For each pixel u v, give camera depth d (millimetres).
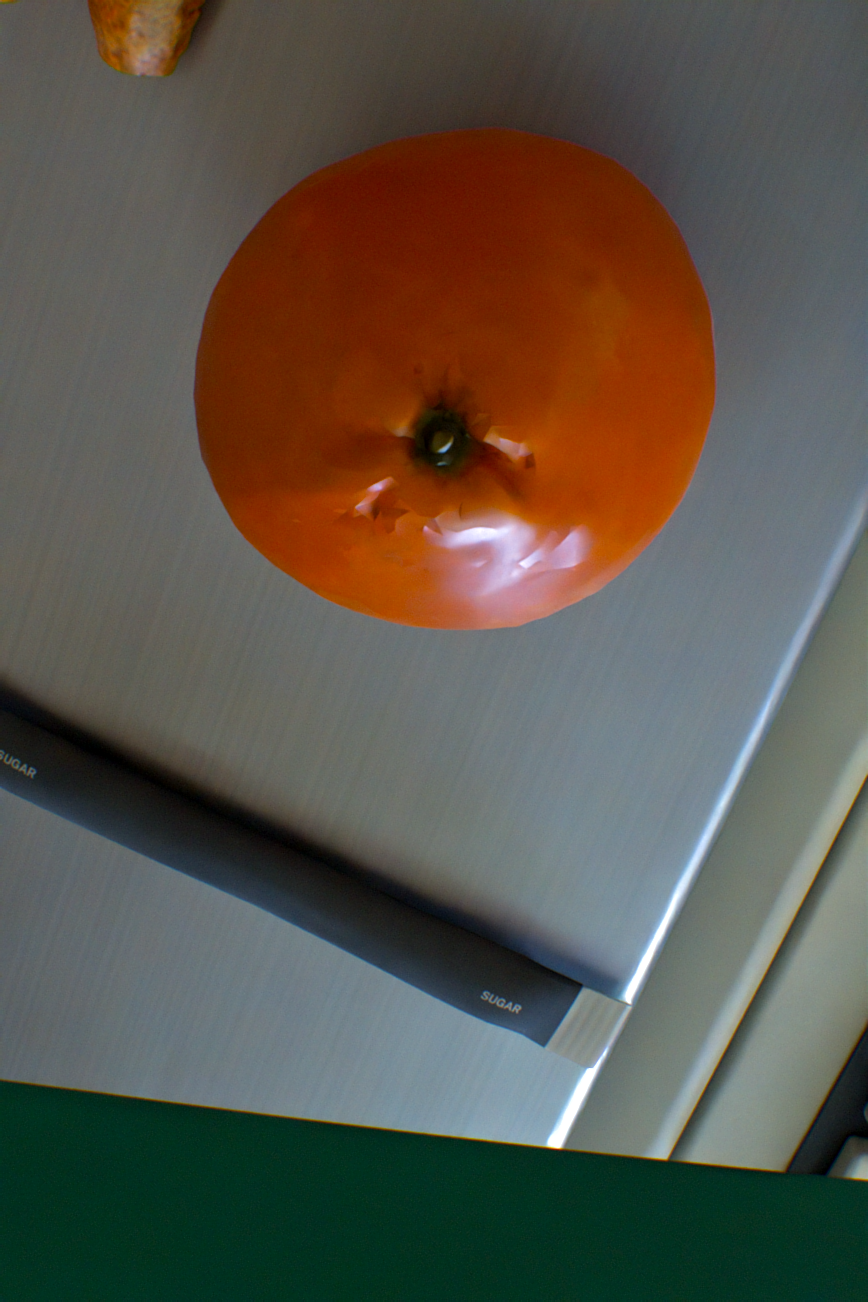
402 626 259
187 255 244
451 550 203
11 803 273
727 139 234
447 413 198
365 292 197
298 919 269
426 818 269
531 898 272
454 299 195
